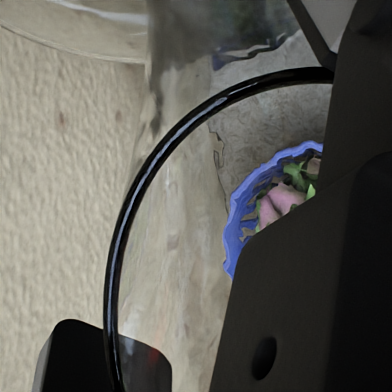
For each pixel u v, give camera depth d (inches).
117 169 22.37
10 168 17.58
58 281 19.56
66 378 4.59
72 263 20.17
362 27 2.11
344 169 1.97
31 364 18.52
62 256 19.71
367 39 2.19
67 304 19.98
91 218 21.04
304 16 2.93
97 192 21.31
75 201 20.24
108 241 21.96
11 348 17.76
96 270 21.35
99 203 21.43
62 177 19.63
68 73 19.79
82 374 4.69
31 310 18.47
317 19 2.78
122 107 22.58
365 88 2.06
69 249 20.02
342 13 2.57
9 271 17.63
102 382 4.72
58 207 19.49
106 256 21.87
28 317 18.36
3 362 17.49
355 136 1.99
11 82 17.55
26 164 18.16
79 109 20.33
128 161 23.00
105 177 21.72
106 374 4.80
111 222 22.10
